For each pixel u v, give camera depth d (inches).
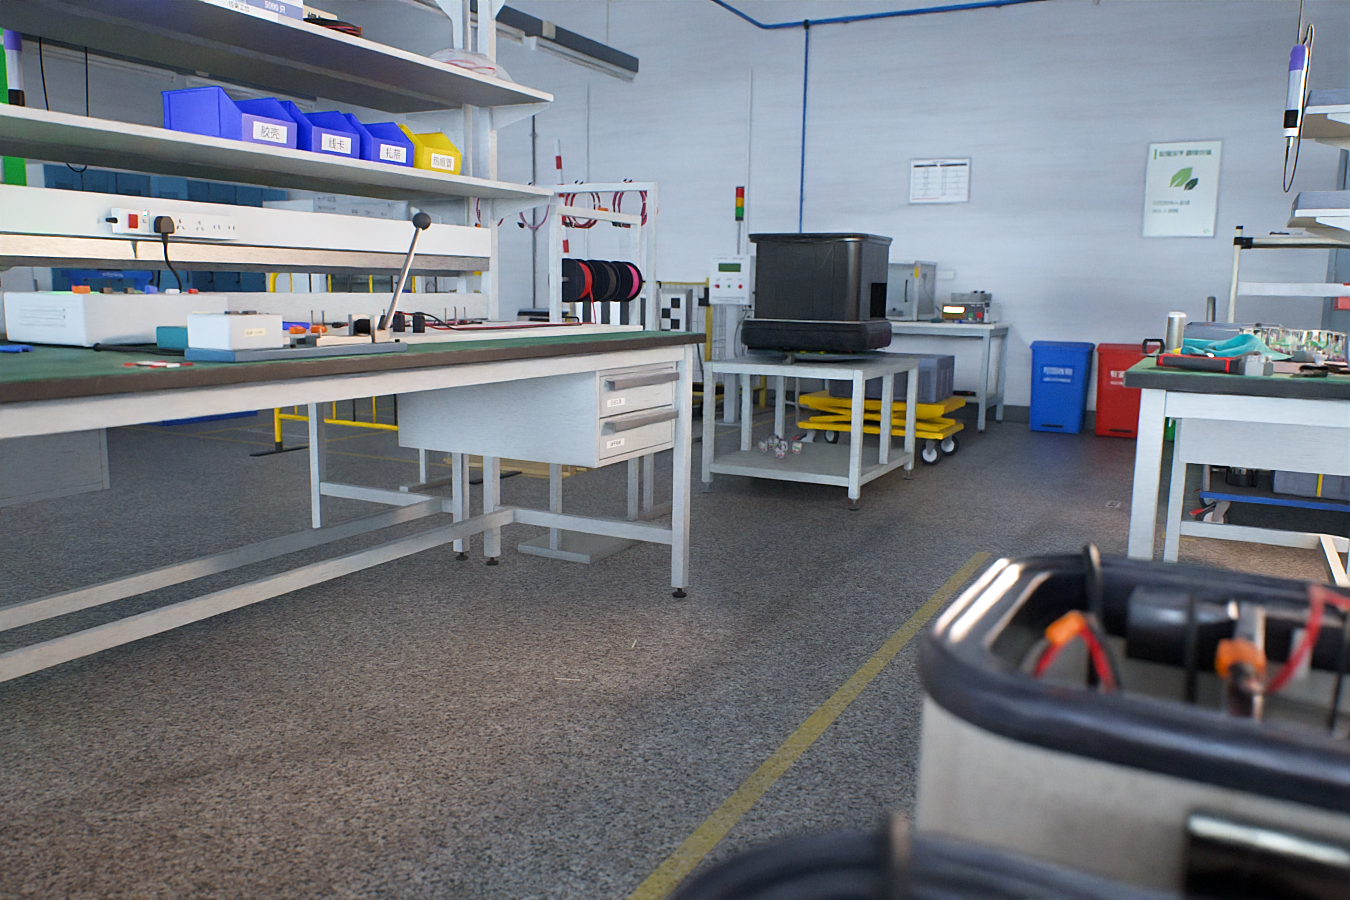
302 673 99.36
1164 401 73.23
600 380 106.97
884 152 306.16
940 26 294.35
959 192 297.66
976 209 296.27
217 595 96.25
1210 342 98.64
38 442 90.70
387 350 77.85
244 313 68.17
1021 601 32.62
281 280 333.98
